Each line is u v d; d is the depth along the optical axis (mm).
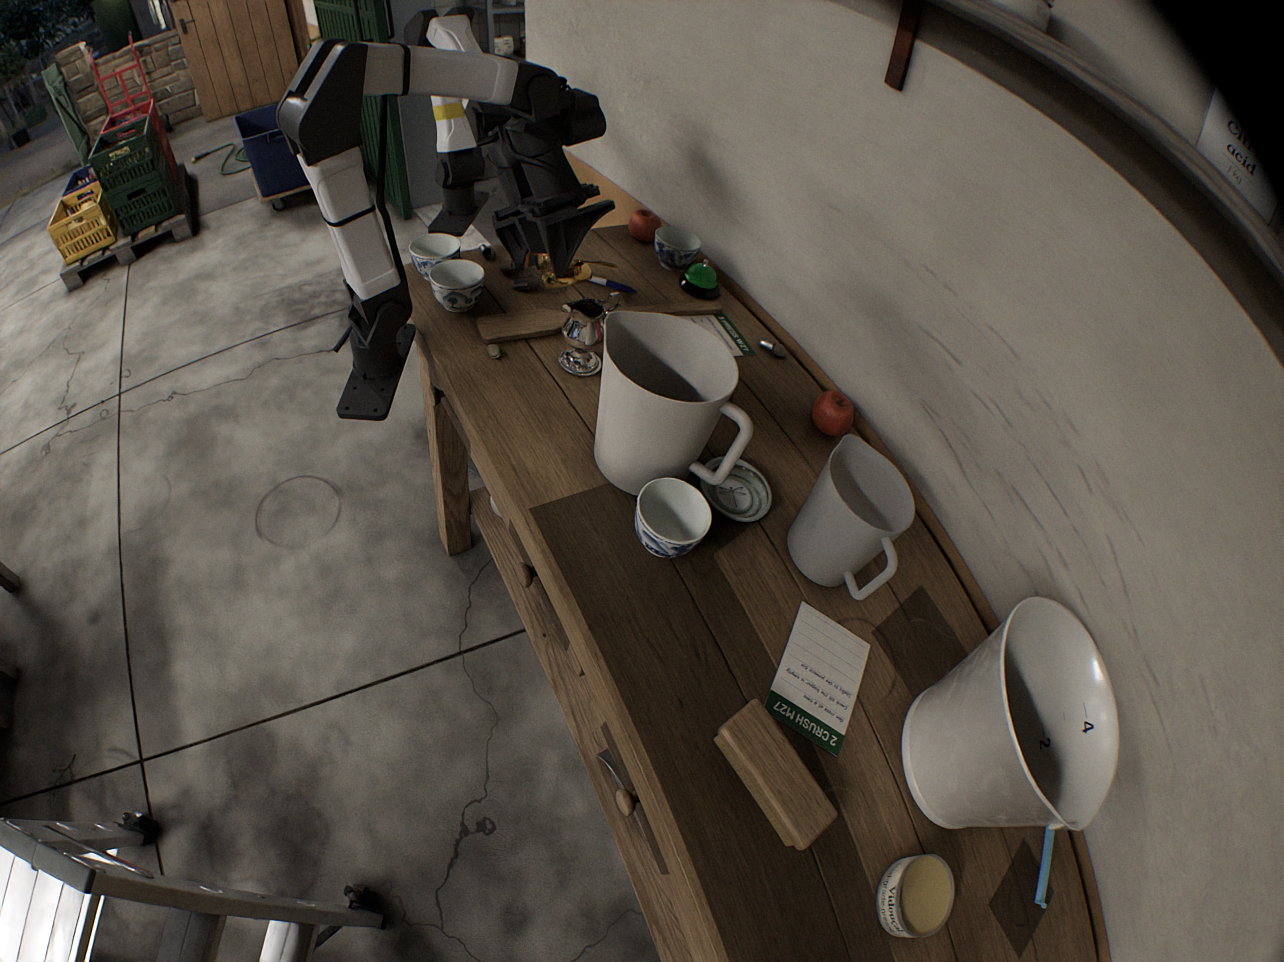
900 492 493
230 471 1862
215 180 3109
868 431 687
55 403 2195
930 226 420
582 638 593
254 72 3592
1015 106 207
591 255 891
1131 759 306
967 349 454
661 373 629
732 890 464
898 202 447
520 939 1190
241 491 1818
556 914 1206
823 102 456
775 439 681
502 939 1195
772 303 779
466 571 1608
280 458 1860
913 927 380
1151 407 218
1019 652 407
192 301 2382
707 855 483
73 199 2581
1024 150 232
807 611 572
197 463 1899
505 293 853
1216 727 172
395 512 1717
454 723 1430
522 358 779
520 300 841
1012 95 201
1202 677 197
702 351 567
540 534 650
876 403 651
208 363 2141
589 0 716
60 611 1702
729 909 457
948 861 426
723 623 581
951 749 397
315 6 2147
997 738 327
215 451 1912
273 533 1731
